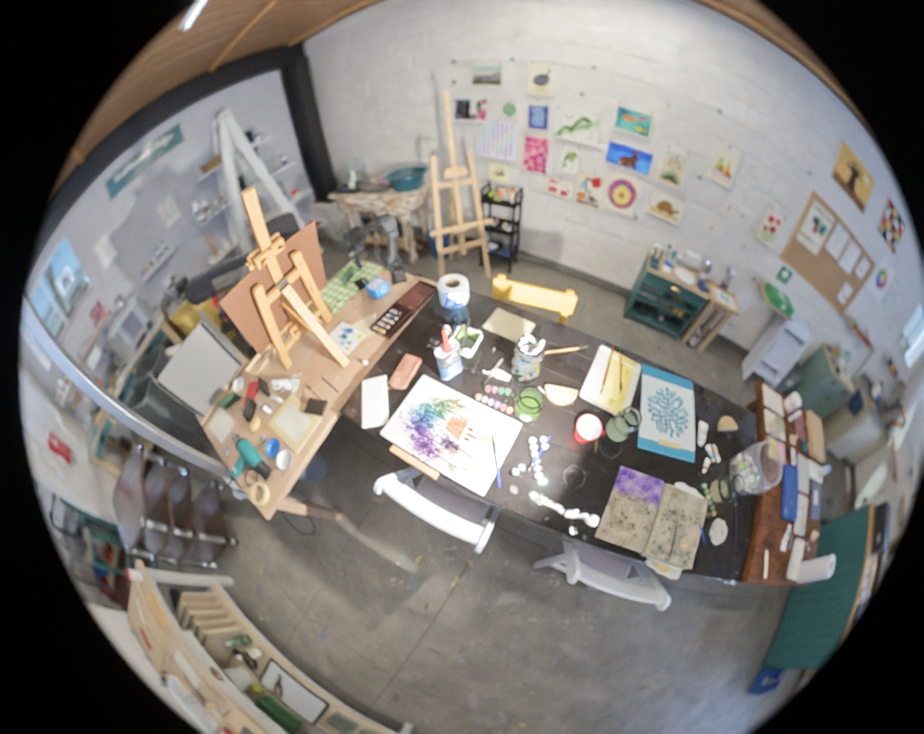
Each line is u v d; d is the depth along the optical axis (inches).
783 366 63.18
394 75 62.83
